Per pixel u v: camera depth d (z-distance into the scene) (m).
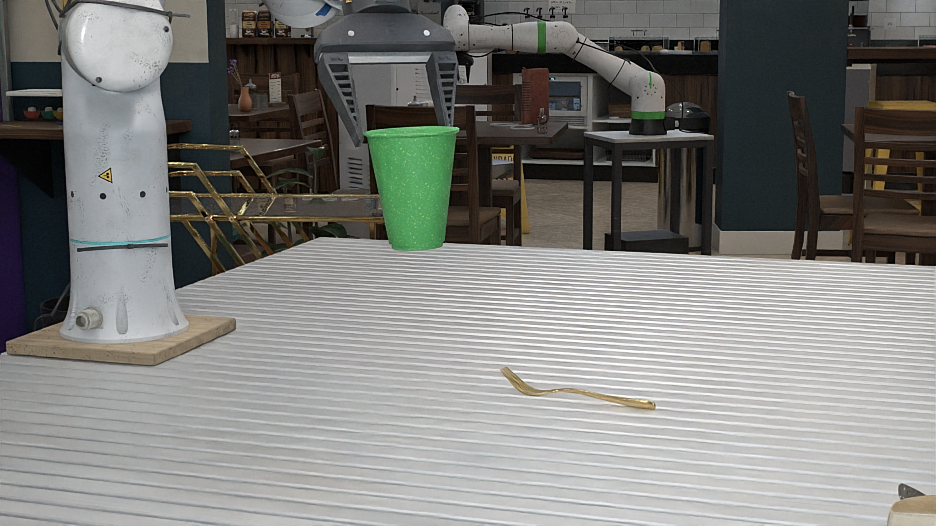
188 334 1.801
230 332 1.887
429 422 1.470
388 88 6.991
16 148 4.271
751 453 1.361
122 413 1.511
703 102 10.198
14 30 4.412
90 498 1.248
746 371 1.667
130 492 1.263
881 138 5.529
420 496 1.248
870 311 1.989
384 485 1.277
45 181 4.423
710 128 10.214
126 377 1.659
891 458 1.350
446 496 1.247
